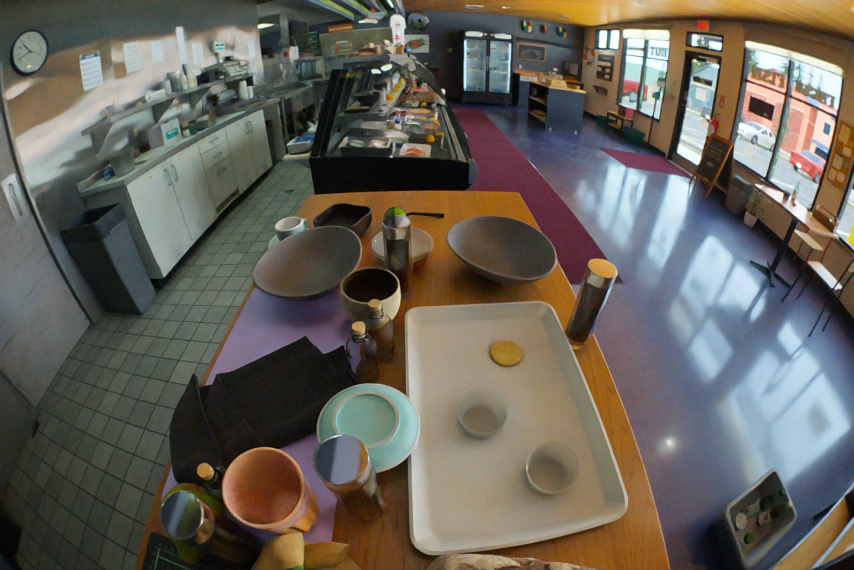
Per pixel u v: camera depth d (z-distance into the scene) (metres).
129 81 1.789
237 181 3.033
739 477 0.852
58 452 0.927
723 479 0.878
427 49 7.507
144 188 1.735
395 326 0.530
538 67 7.647
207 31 2.658
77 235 1.390
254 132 3.273
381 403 0.354
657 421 1.203
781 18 1.249
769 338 1.456
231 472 0.248
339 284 0.510
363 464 0.221
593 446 0.340
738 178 2.936
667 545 0.746
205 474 0.233
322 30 7.137
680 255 2.282
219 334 1.725
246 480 0.262
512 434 0.371
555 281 0.609
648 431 1.173
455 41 7.367
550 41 7.134
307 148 1.962
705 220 2.856
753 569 0.475
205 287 2.075
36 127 1.001
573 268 2.144
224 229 2.747
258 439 0.347
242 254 2.392
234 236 2.628
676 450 1.065
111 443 1.078
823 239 1.719
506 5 5.633
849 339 1.192
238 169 3.029
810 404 0.962
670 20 3.555
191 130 2.250
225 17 2.904
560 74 7.700
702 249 2.364
